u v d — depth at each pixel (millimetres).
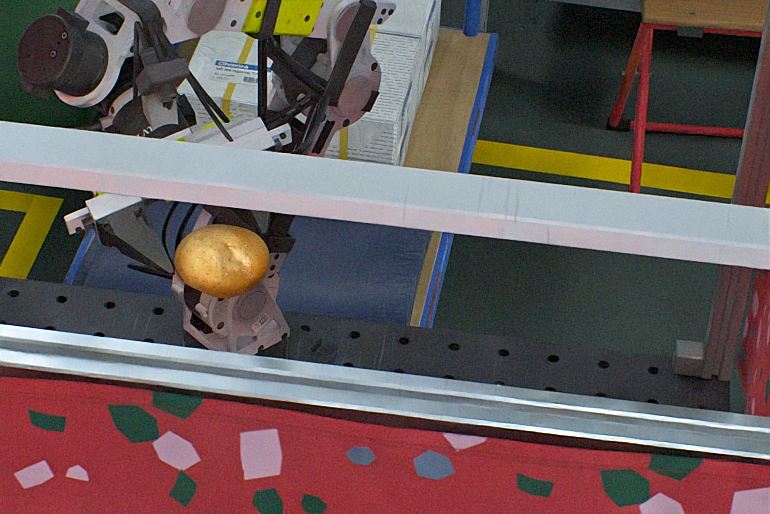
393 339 2262
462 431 1042
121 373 1052
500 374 2227
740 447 1031
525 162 3823
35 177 1164
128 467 1078
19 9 3678
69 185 1165
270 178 1156
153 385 1050
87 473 1085
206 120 3333
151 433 1061
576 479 1037
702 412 1049
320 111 1952
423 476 1049
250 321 2080
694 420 1045
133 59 1832
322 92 1967
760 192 2078
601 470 1032
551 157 3838
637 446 1033
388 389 1056
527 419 1040
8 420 1063
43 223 3623
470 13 3744
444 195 1152
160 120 1791
